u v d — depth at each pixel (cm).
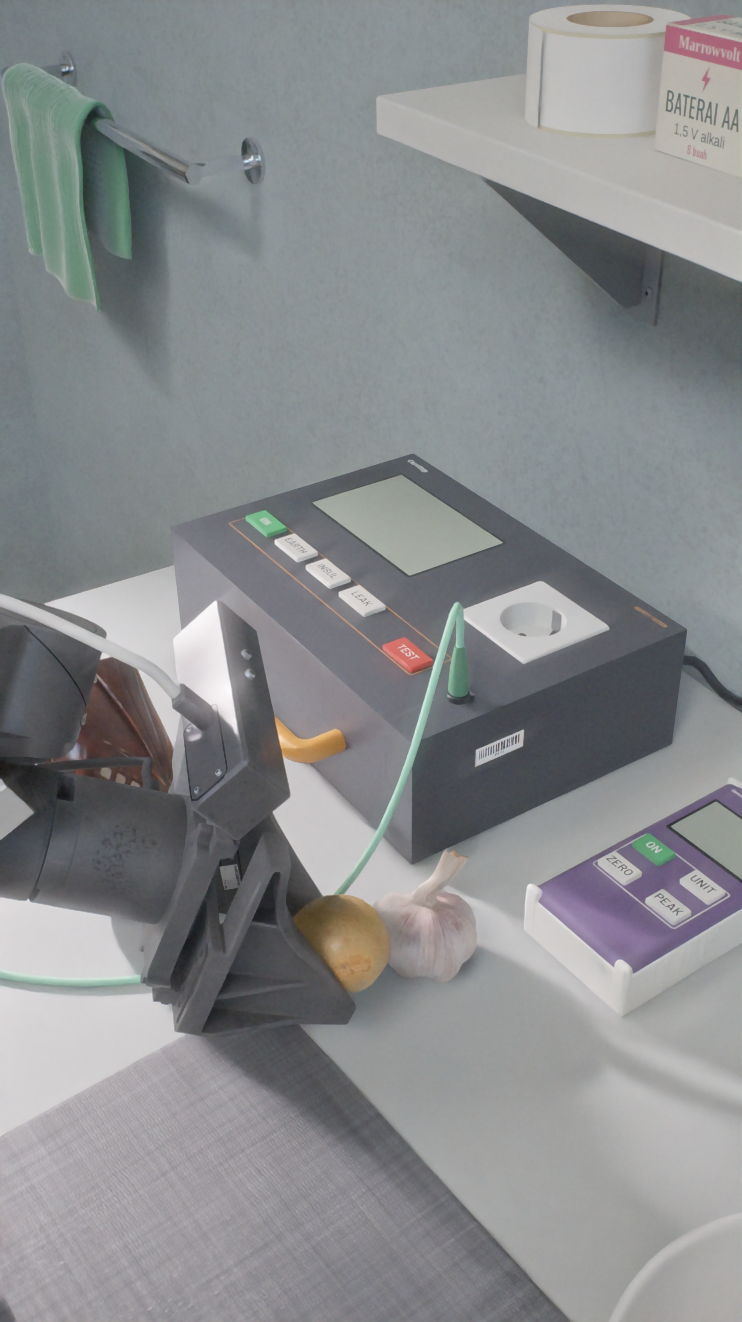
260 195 131.1
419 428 118.9
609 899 72.9
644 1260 59.7
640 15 74.6
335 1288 58.6
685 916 71.6
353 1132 65.0
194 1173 63.2
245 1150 64.2
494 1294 58.3
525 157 71.3
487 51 95.4
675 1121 65.6
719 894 72.7
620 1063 68.4
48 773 58.8
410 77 104.2
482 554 91.3
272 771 53.2
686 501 91.9
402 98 80.9
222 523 95.1
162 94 143.0
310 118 118.7
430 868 79.9
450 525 94.5
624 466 96.4
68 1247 60.3
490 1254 59.8
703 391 87.2
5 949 75.0
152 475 181.8
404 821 78.7
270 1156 63.9
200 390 158.7
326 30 112.3
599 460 98.6
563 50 71.7
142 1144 64.5
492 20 93.9
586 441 99.2
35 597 237.5
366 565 90.3
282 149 124.7
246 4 122.2
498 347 105.1
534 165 70.9
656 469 93.5
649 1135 64.9
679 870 74.7
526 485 107.5
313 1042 69.4
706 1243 47.5
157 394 171.0
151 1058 68.6
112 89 153.9
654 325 89.0
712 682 90.0
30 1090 67.4
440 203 105.8
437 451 117.5
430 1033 70.0
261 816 53.4
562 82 72.6
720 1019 70.6
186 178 125.6
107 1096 66.8
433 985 72.6
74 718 57.1
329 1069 68.0
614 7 76.6
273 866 55.9
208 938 58.6
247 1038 69.6
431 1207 61.7
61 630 54.3
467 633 83.6
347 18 109.1
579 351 96.8
